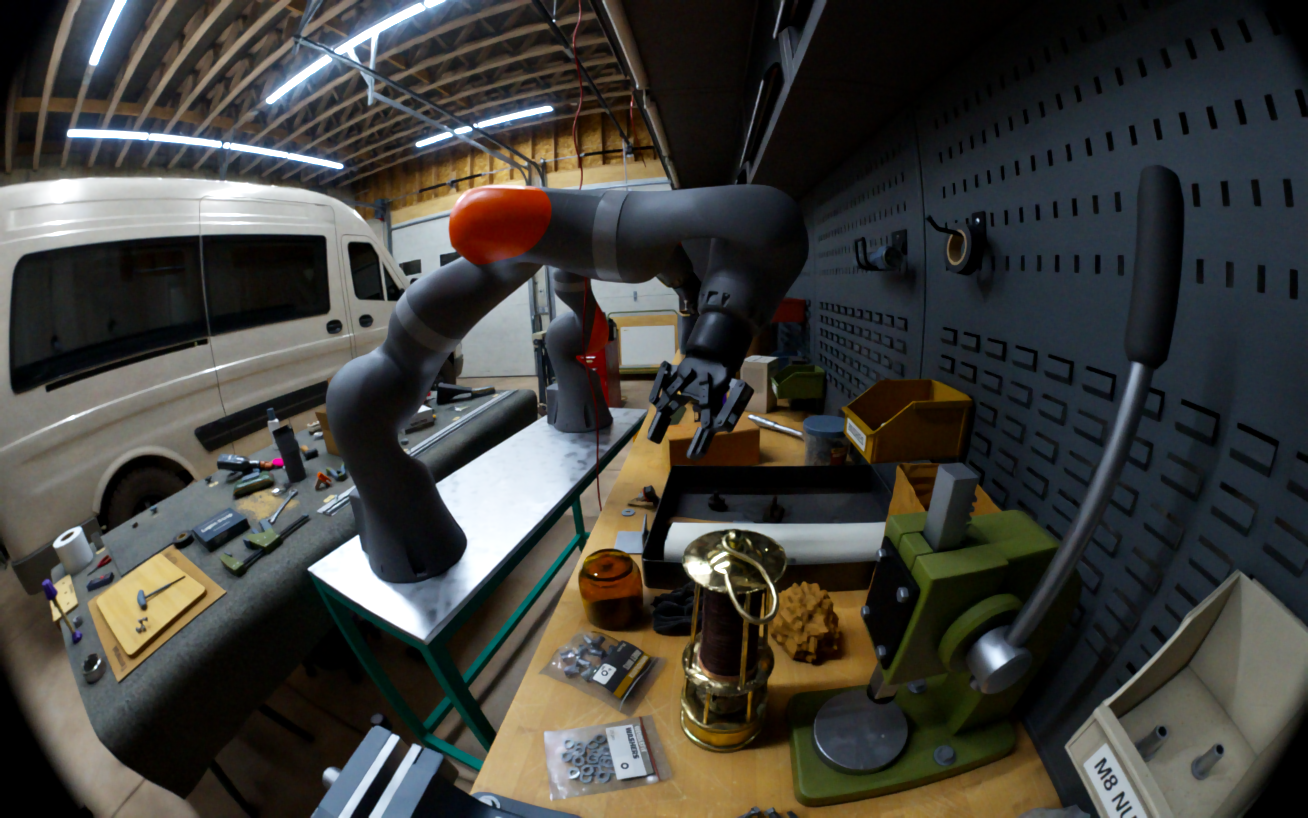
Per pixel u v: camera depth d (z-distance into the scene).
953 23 0.233
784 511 0.679
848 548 0.486
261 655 0.467
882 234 0.639
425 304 0.558
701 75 0.927
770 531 0.534
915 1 0.220
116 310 1.251
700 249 2.431
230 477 1.026
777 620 0.392
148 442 1.054
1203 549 0.078
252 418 1.952
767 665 0.272
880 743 0.220
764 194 0.439
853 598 0.452
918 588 0.170
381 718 0.223
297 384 2.424
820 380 1.073
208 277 1.525
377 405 0.595
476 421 1.747
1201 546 0.080
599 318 1.454
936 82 0.359
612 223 0.491
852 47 0.332
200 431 1.481
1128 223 0.148
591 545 0.615
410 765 0.148
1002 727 0.194
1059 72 0.163
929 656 0.174
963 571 0.159
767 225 0.430
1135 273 0.092
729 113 1.201
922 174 0.462
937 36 0.265
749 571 0.240
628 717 0.314
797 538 0.515
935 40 0.274
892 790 0.188
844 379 0.918
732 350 0.470
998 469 0.344
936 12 0.226
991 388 0.358
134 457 0.928
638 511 0.716
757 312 0.470
